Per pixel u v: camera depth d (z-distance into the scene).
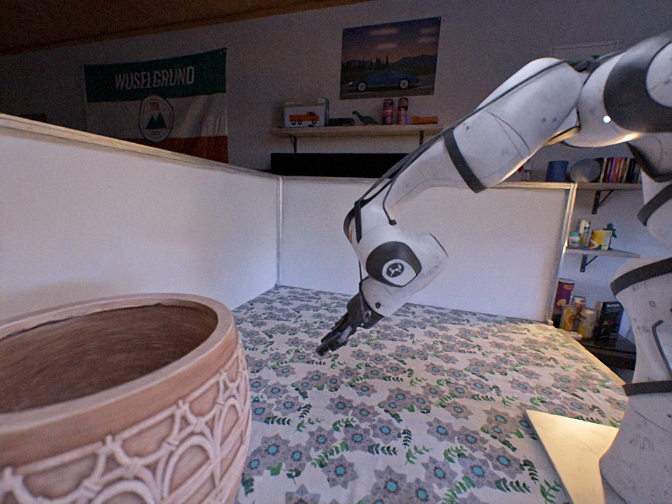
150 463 0.244
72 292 0.587
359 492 0.439
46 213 0.534
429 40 1.580
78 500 0.211
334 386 0.688
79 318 0.413
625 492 0.436
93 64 2.288
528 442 0.551
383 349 0.876
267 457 0.490
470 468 0.489
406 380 0.726
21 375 0.374
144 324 0.472
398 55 1.636
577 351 0.928
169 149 2.189
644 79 0.288
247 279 1.207
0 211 0.475
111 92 2.260
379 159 1.650
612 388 0.738
